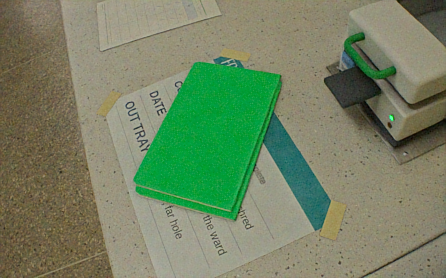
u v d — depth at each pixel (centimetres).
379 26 41.3
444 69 36.8
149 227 45.0
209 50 59.8
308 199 44.0
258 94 52.3
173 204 46.0
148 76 58.6
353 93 43.1
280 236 42.1
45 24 199.3
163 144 50.0
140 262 42.8
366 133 47.7
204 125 50.7
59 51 183.7
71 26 69.3
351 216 42.1
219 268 41.1
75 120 156.5
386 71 38.8
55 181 141.3
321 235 41.4
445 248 38.3
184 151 48.9
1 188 143.2
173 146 49.6
